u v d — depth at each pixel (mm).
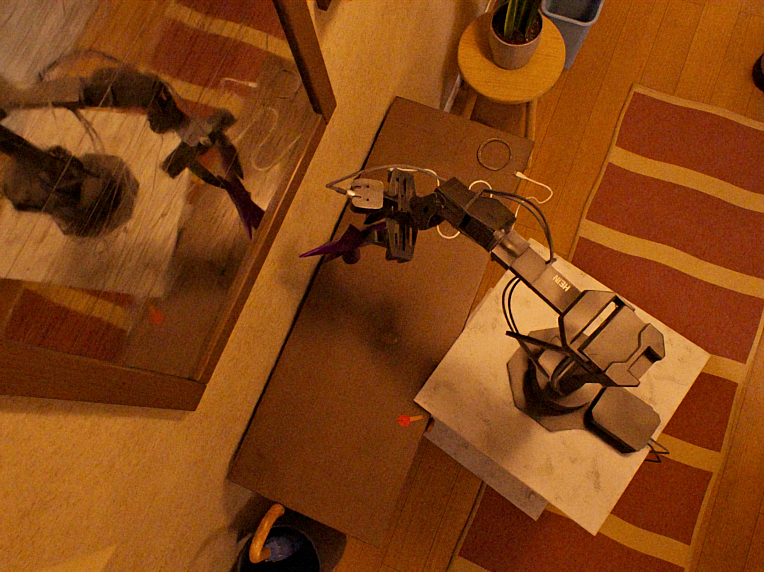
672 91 2273
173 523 1119
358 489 1258
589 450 1224
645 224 2157
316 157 1136
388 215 963
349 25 1055
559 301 856
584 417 1231
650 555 1906
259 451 1291
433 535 1972
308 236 1261
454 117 1439
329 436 1287
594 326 1281
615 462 1215
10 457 611
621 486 1204
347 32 1058
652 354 834
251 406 1312
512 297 1309
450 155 1417
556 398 1173
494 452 1237
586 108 2283
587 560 1917
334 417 1296
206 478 1203
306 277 1353
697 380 2018
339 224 1398
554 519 1952
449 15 1764
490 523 1961
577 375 1055
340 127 1204
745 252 2105
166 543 1122
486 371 1276
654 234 2146
